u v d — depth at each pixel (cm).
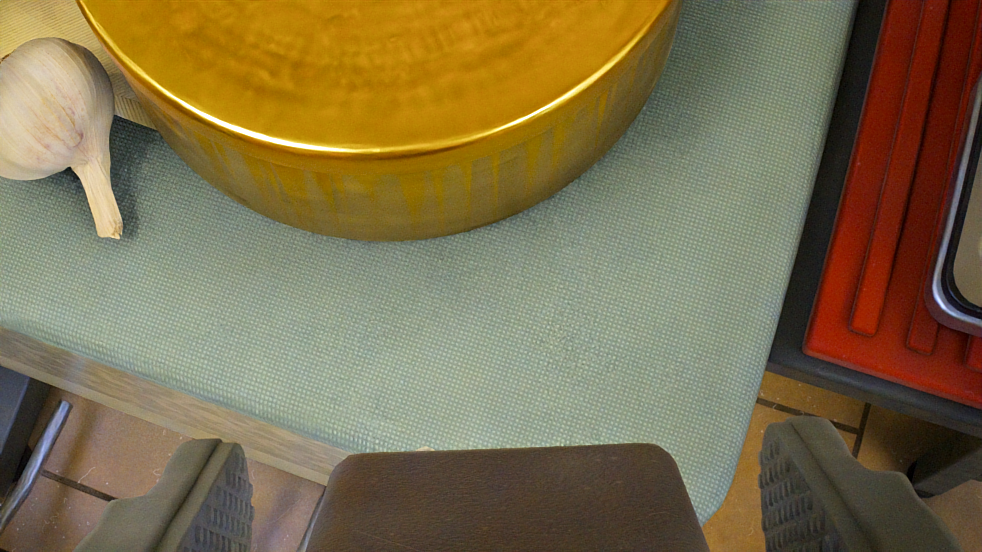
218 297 49.0
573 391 46.2
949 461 116.6
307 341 48.0
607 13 41.0
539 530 10.5
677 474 11.7
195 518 20.5
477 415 46.4
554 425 45.9
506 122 40.3
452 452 12.5
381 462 12.4
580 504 11.0
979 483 129.0
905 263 47.9
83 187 51.0
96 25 43.1
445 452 12.6
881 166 49.2
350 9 42.1
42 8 53.5
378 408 46.9
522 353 46.8
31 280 50.1
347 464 12.5
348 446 47.8
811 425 22.2
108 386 115.1
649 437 45.3
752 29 49.5
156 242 49.9
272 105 41.4
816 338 47.6
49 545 140.0
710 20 49.8
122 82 51.9
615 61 40.6
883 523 17.8
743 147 48.1
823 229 50.0
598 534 10.4
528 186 45.9
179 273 49.4
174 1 42.9
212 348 48.4
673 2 41.6
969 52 50.2
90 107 47.1
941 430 131.3
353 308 48.2
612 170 48.5
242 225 49.7
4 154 47.0
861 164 49.4
